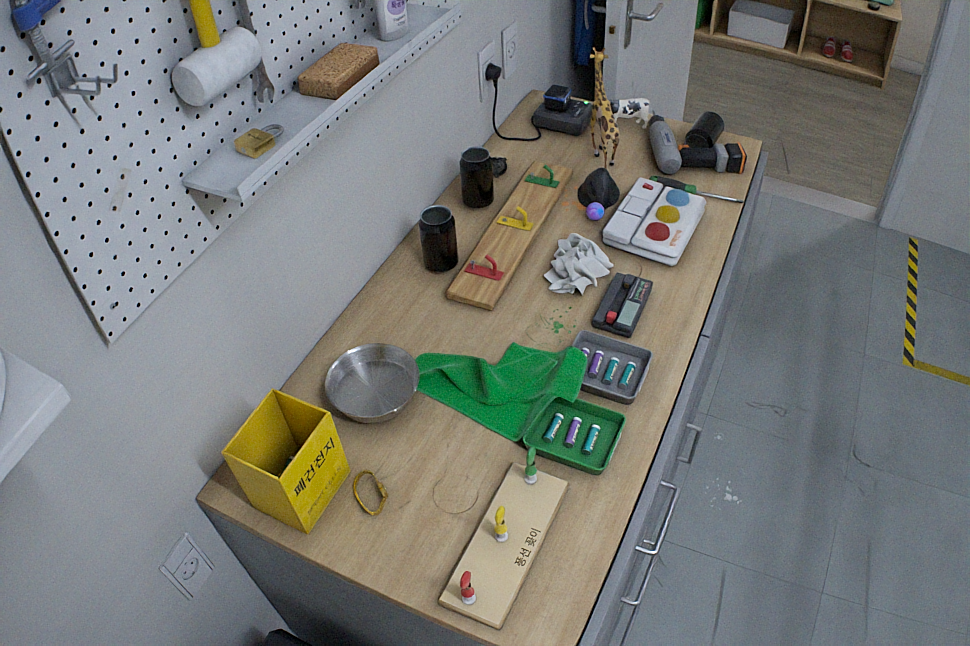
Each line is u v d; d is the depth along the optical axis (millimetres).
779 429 2096
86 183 684
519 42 1674
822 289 2495
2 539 704
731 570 1799
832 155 3082
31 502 741
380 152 1263
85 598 858
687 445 2075
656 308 1278
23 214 642
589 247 1359
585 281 1305
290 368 1202
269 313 1103
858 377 2215
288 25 897
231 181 805
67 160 651
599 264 1315
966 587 1687
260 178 806
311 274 1180
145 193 767
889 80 3611
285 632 1189
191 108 791
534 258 1378
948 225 2583
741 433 2094
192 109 793
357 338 1253
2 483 693
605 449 1077
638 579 1799
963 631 1601
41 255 679
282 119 895
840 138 3182
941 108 2289
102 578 885
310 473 955
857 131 3228
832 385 2199
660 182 1487
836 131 3224
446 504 1027
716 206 1474
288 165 998
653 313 1270
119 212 739
